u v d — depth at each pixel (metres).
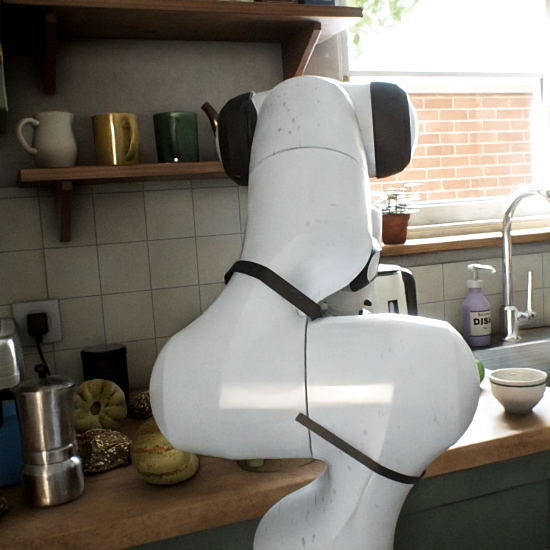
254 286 0.544
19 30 1.275
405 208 1.814
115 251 1.404
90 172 1.182
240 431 0.514
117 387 1.144
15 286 1.340
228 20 1.299
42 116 1.207
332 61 1.557
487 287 1.741
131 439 1.121
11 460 0.947
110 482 0.946
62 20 1.229
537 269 1.794
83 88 1.369
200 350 0.529
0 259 1.327
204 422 0.516
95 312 1.398
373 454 0.503
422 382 0.498
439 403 0.499
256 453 0.530
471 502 1.065
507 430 1.050
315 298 0.609
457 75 1.851
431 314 1.687
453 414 0.502
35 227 1.346
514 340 1.643
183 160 1.290
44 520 0.840
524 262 1.778
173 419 0.524
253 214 0.599
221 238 1.482
